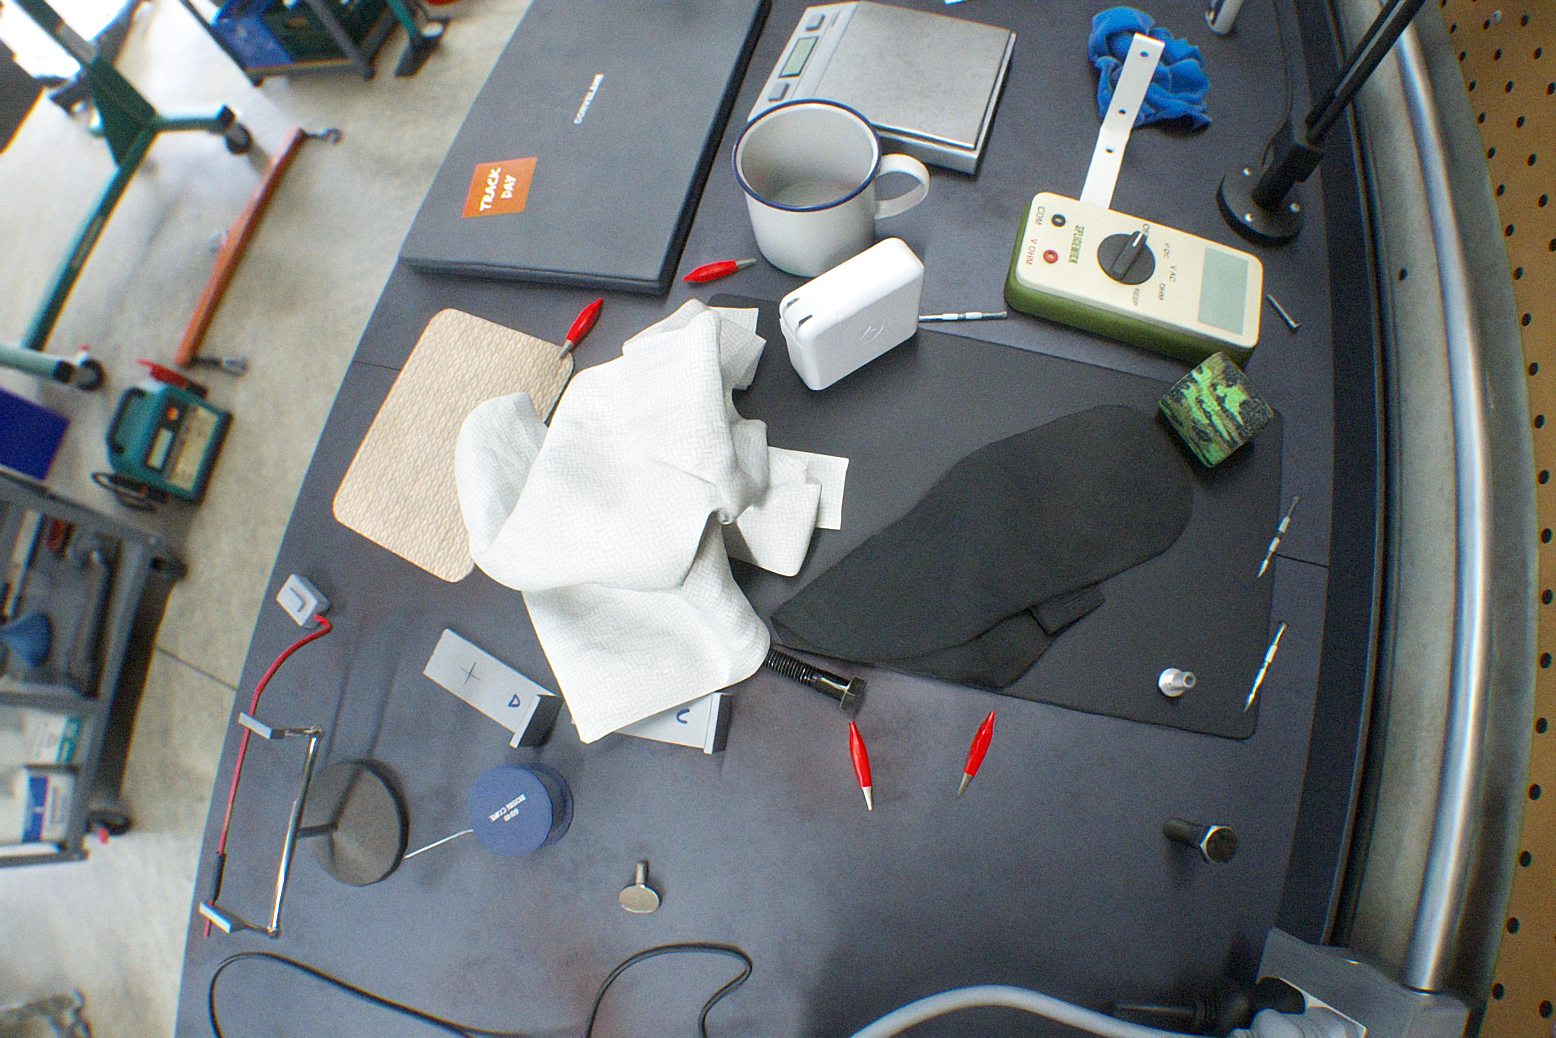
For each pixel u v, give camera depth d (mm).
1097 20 497
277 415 1556
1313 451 426
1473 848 242
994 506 412
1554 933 165
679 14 533
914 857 383
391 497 461
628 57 523
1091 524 419
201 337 1642
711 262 492
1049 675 400
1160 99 486
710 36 522
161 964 1214
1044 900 371
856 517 433
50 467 1601
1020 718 399
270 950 386
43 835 1067
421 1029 369
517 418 414
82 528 1318
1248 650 394
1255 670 390
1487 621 248
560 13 548
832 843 389
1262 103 504
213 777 1330
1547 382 231
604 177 490
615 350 480
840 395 454
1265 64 516
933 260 480
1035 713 399
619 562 329
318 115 1839
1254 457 424
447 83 1808
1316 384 438
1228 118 501
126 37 2202
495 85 529
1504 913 210
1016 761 393
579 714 382
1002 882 376
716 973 373
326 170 1764
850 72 497
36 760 1068
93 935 1234
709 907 383
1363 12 439
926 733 401
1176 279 426
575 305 492
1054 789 387
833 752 402
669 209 477
